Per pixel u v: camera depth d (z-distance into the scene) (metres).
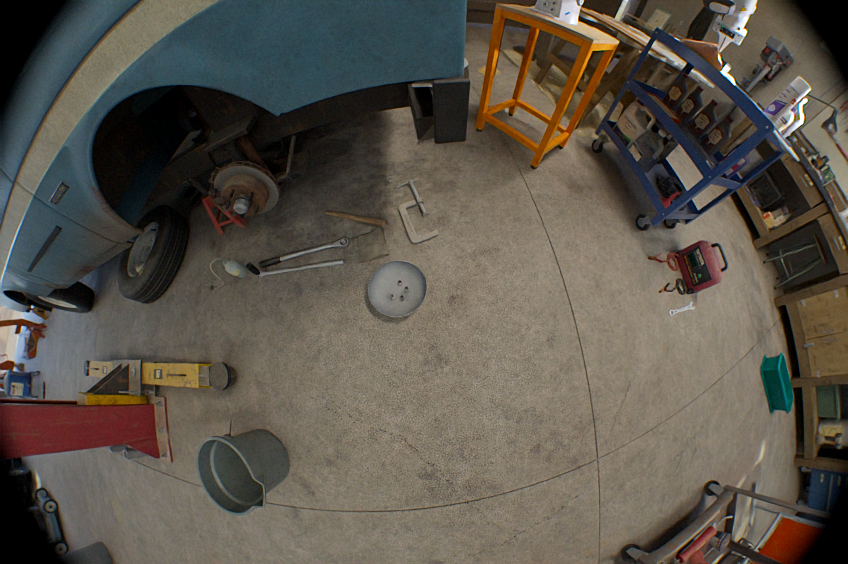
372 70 0.314
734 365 0.782
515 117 1.340
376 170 1.155
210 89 0.414
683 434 0.692
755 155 0.883
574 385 0.819
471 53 1.760
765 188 0.884
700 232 1.092
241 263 0.989
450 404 0.809
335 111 0.681
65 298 0.566
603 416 0.769
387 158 1.184
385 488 0.697
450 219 1.053
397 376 0.841
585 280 0.963
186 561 0.399
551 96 1.485
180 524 0.496
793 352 0.725
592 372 0.833
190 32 0.136
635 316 0.905
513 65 1.685
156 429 0.662
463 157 1.187
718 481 0.543
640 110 0.815
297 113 0.644
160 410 0.702
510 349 0.872
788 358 0.717
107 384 0.491
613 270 0.981
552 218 1.066
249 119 0.539
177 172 0.642
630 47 0.714
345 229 1.038
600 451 0.718
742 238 1.113
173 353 0.825
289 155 0.752
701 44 0.321
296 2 0.170
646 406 0.765
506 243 1.016
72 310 0.715
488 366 0.853
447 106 0.400
